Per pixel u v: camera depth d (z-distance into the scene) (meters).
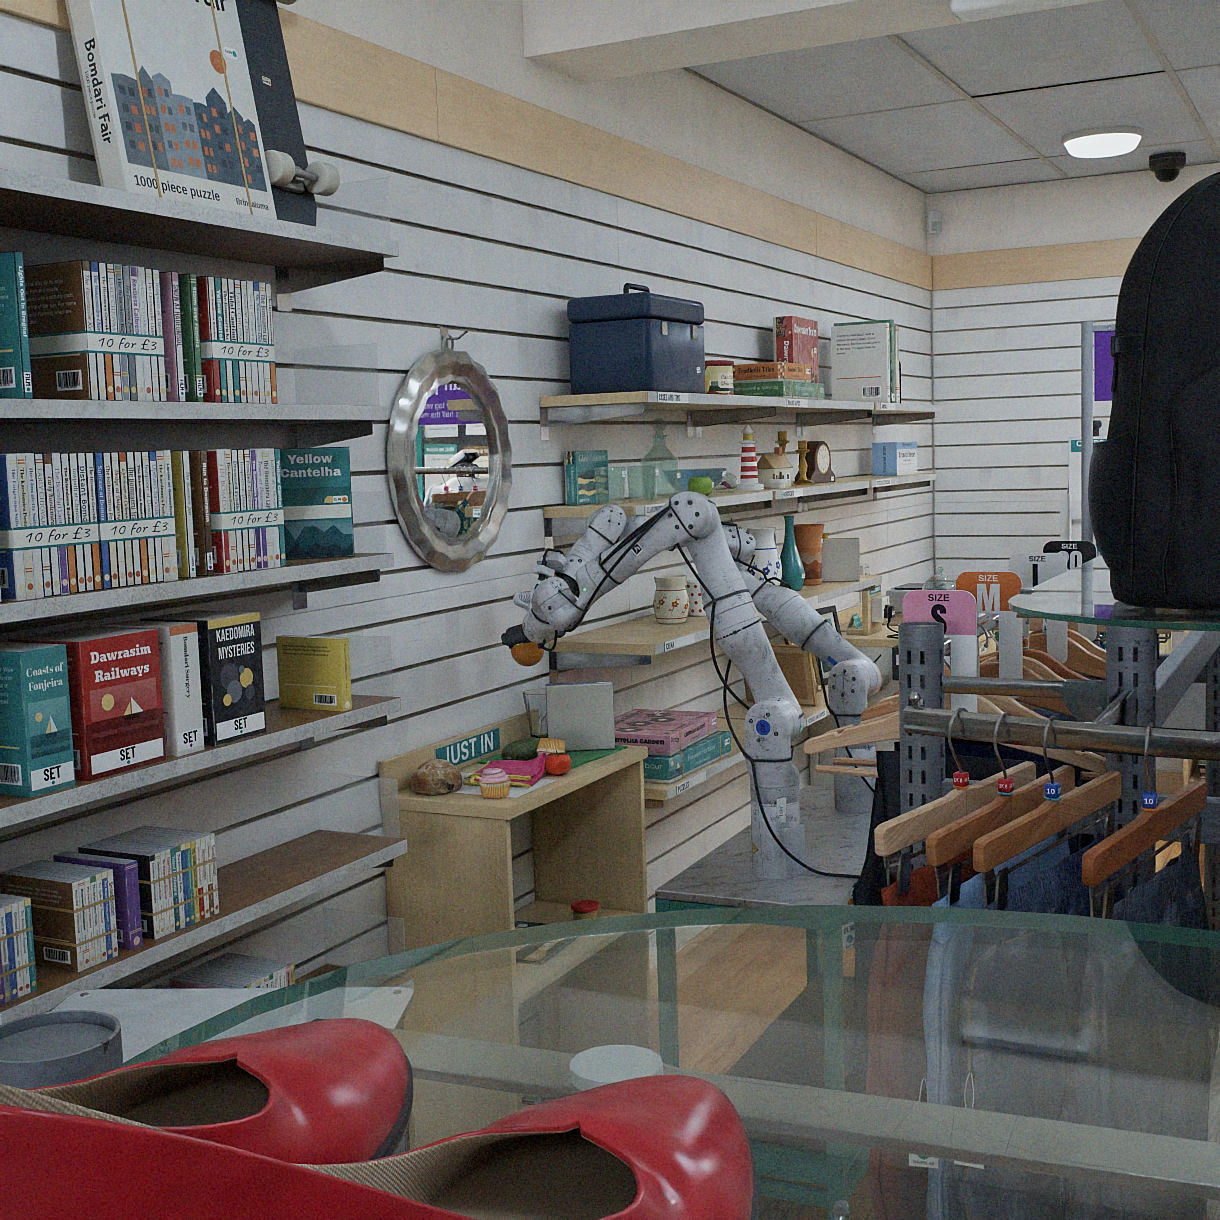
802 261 5.163
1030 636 2.632
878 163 5.873
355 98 2.879
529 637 3.082
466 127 3.230
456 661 3.254
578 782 3.121
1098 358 4.321
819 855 2.954
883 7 3.190
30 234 2.206
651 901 4.161
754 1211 0.380
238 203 2.413
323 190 2.614
